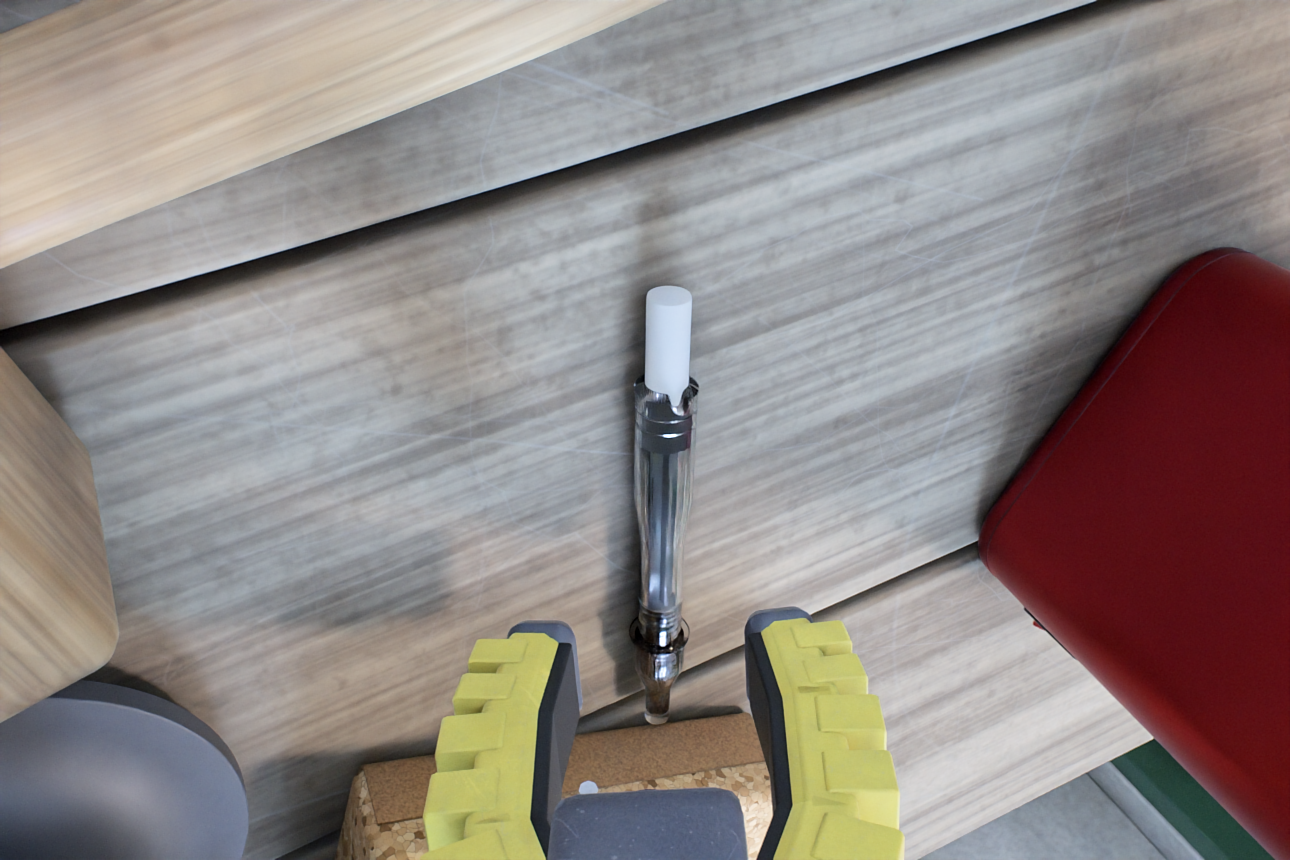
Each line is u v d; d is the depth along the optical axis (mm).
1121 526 273
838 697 199
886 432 275
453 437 221
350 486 217
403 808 247
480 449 225
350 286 196
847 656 209
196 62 135
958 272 257
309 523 217
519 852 171
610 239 213
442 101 185
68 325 183
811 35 208
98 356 184
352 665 241
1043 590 286
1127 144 258
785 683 205
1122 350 286
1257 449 254
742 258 229
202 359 191
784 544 281
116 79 133
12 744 200
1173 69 252
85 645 146
